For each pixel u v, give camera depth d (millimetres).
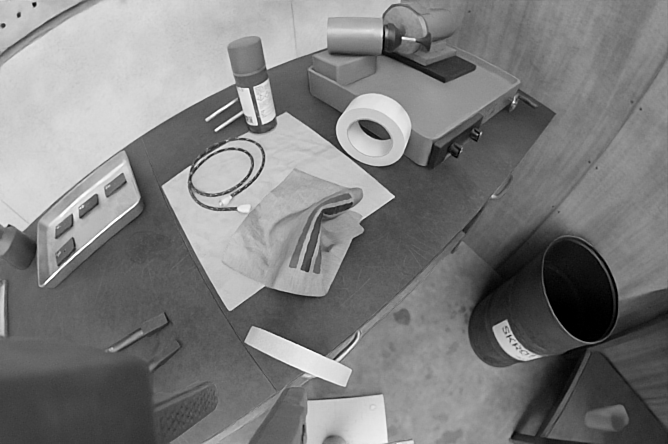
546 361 1016
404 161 498
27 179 404
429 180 472
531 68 631
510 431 863
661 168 414
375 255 397
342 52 525
